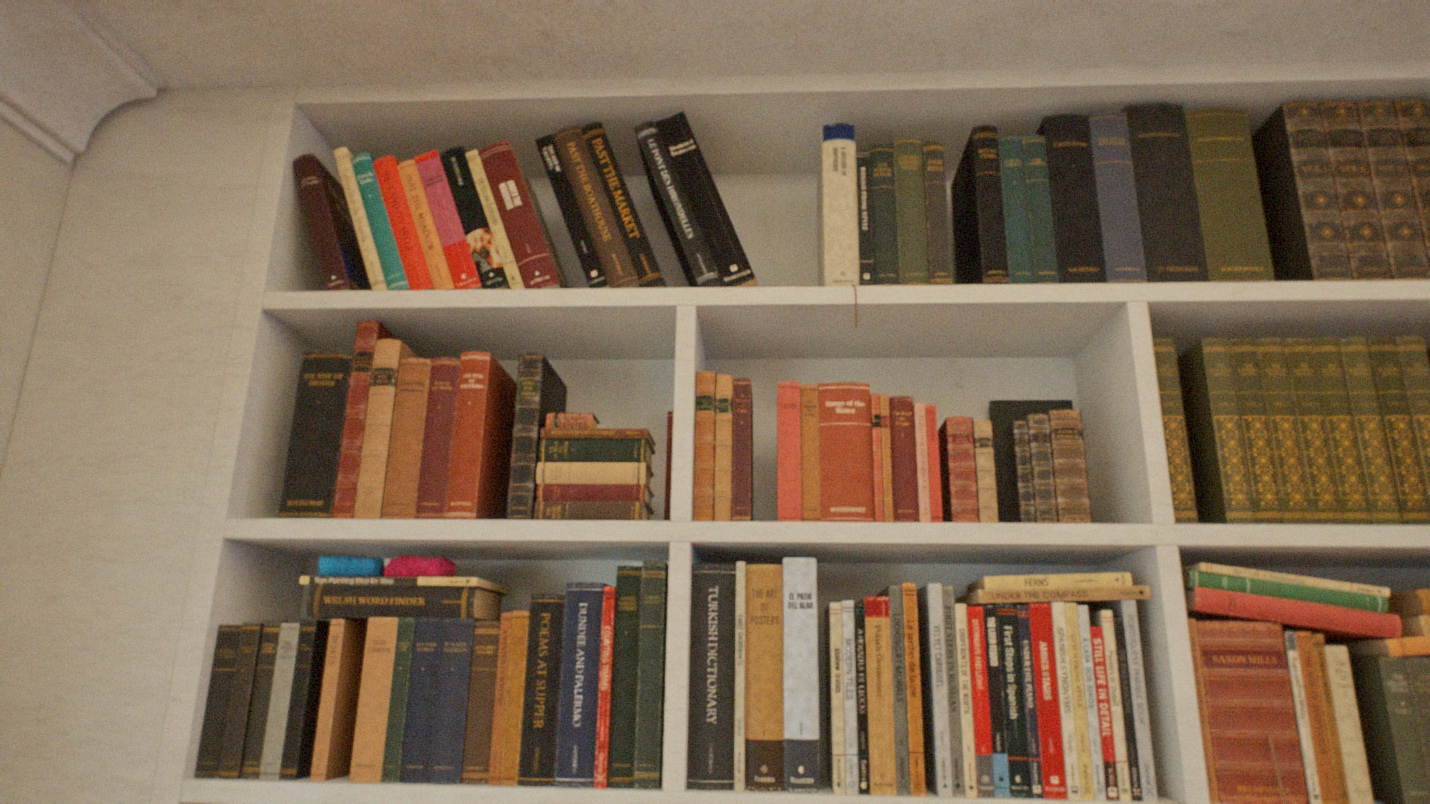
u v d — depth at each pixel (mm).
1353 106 1274
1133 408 1176
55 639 1154
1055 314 1243
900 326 1295
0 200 1223
